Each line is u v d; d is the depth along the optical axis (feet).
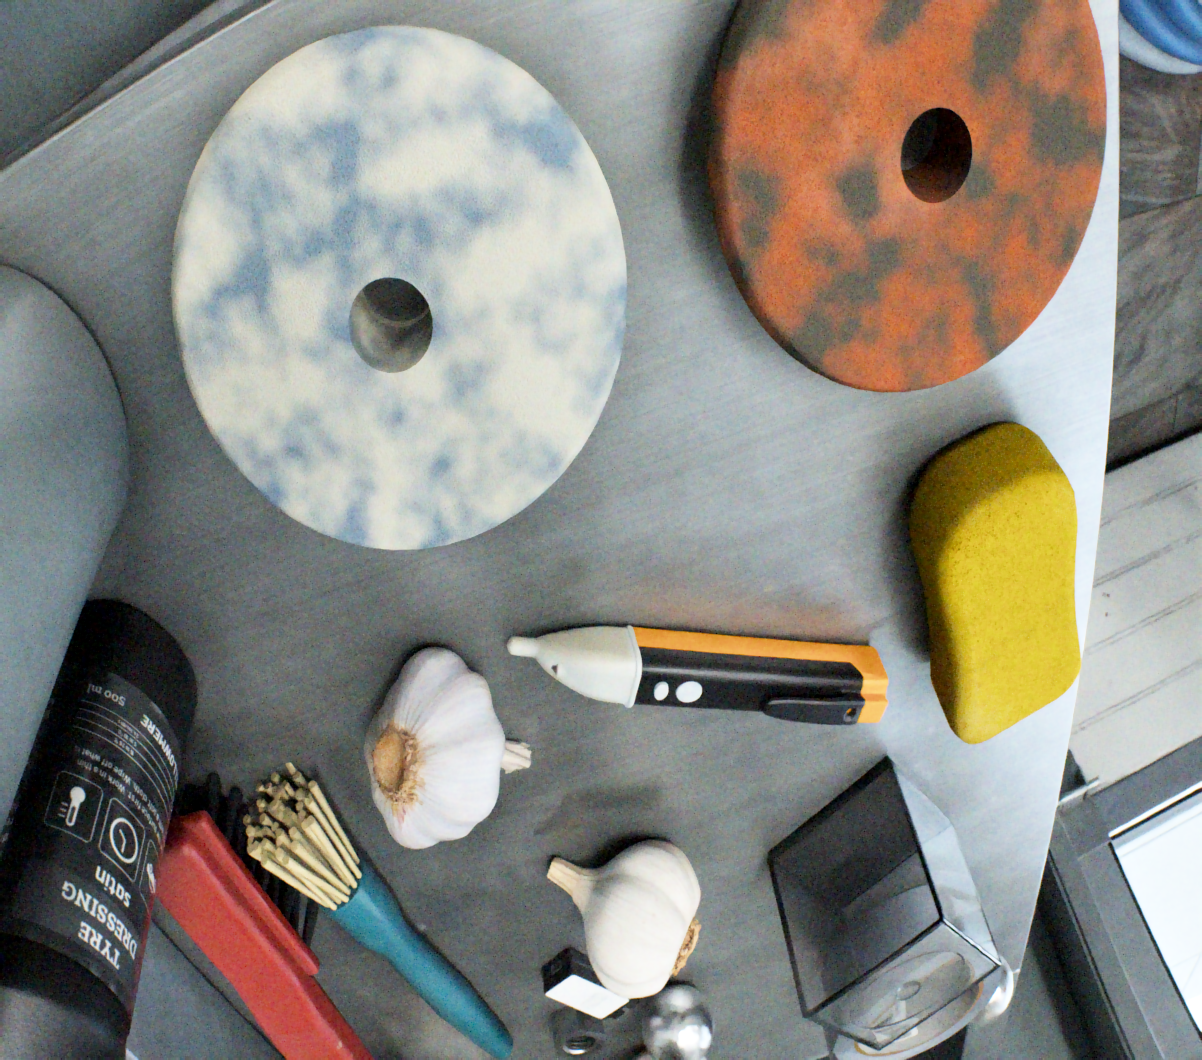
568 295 0.769
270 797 1.161
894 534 1.070
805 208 0.751
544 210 0.728
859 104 0.706
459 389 0.802
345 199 0.699
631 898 1.183
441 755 0.966
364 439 0.816
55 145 0.703
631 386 0.925
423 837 1.003
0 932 0.651
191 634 1.020
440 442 0.828
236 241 0.701
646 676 1.044
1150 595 4.112
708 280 0.874
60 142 0.703
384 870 1.290
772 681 1.080
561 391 0.816
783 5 0.658
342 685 1.088
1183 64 3.225
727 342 0.911
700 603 1.086
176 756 0.961
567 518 0.999
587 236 0.744
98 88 1.493
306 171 0.681
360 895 1.181
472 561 1.014
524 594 1.047
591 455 0.961
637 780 1.241
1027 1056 3.031
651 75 0.763
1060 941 3.196
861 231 0.767
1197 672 3.705
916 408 0.980
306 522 0.854
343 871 1.150
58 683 0.874
